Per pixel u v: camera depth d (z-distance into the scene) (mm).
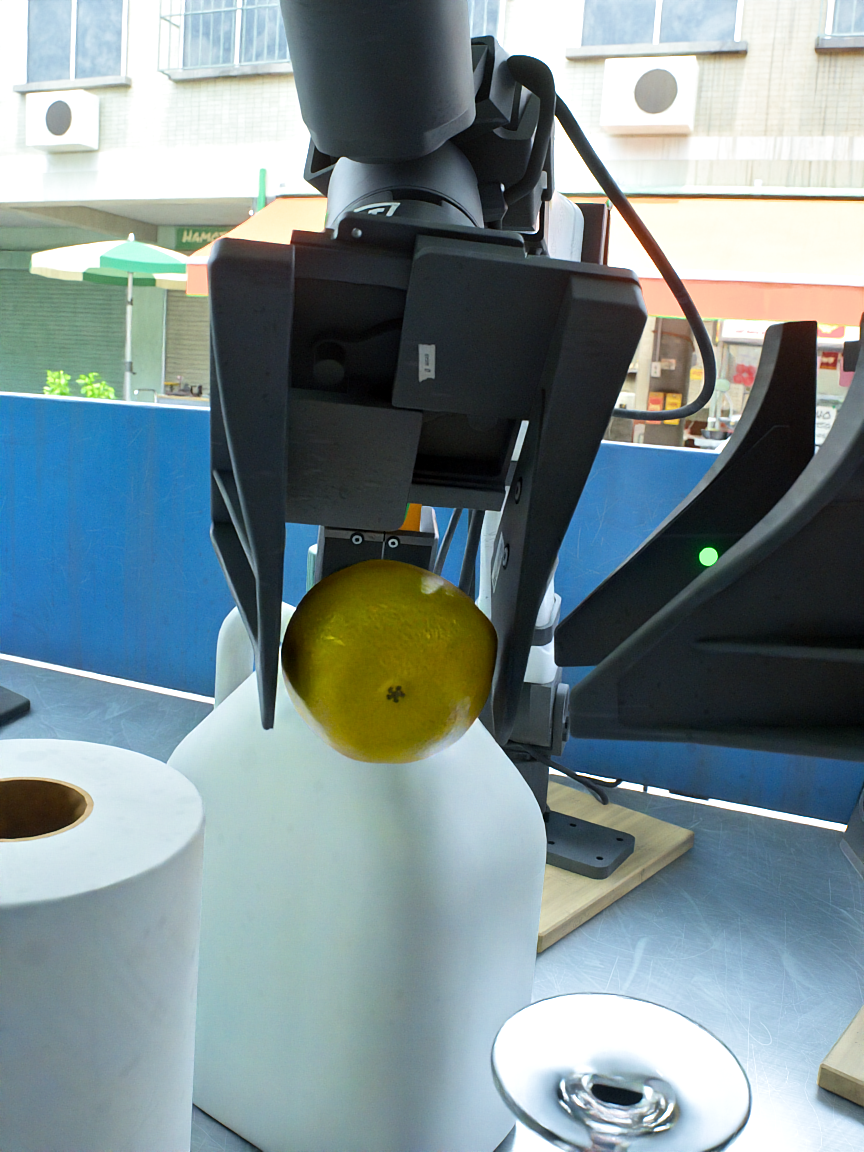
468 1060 428
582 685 239
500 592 295
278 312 246
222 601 1071
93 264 9130
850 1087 520
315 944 420
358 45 282
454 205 324
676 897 735
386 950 402
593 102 9271
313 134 317
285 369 253
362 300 283
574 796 873
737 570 223
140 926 276
